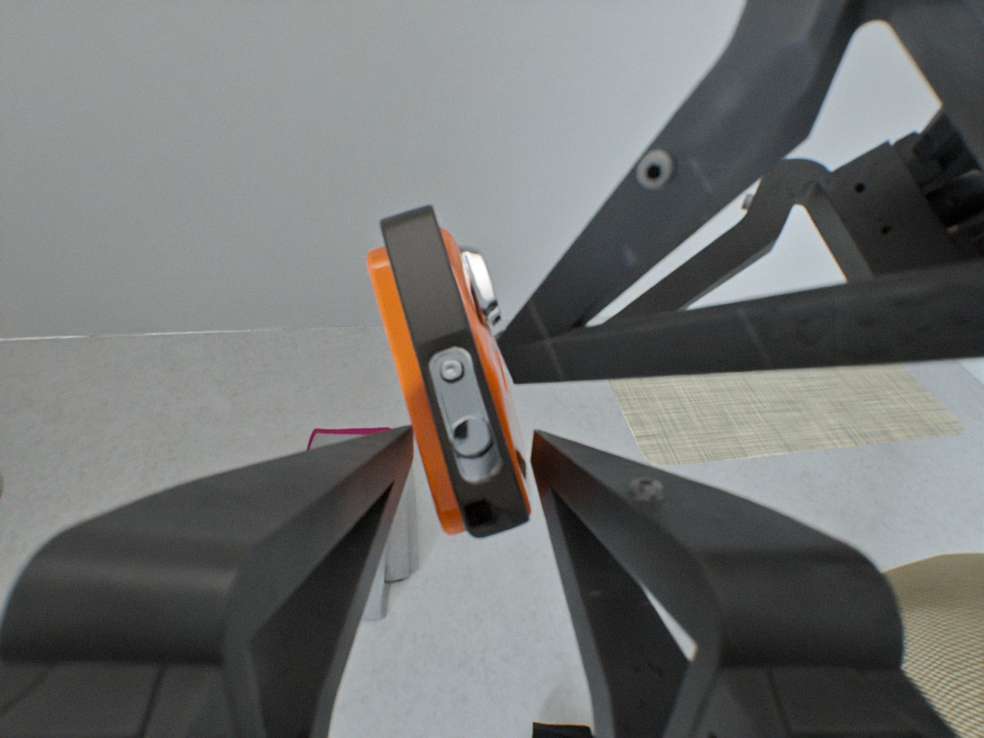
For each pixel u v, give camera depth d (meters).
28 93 0.382
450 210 0.524
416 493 0.469
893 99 0.520
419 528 0.444
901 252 0.107
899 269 0.107
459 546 0.437
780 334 0.055
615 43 0.430
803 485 0.527
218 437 0.487
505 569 0.427
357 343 0.602
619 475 0.078
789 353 0.054
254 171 0.457
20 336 0.545
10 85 0.376
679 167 0.061
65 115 0.397
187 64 0.386
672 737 0.053
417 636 0.383
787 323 0.054
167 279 0.525
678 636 0.404
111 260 0.497
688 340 0.063
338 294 0.581
